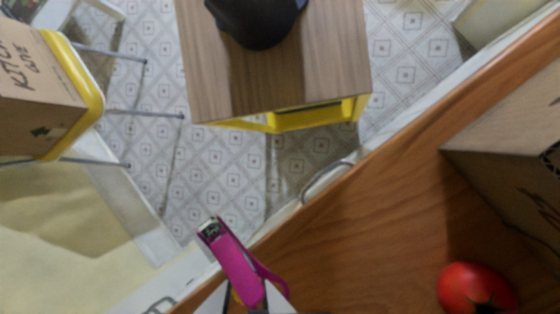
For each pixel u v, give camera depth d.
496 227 0.231
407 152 0.244
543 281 0.225
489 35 0.844
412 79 1.009
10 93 0.656
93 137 1.383
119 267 1.053
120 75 1.351
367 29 1.035
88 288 0.918
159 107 1.308
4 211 0.876
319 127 1.114
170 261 1.124
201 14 0.499
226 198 1.255
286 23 0.439
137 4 1.291
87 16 1.373
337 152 1.104
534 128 0.133
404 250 0.252
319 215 0.270
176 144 1.301
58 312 0.812
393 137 0.249
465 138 0.200
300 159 1.147
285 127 1.017
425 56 0.991
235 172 1.232
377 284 0.261
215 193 1.268
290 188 1.170
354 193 0.259
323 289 0.276
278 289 0.289
